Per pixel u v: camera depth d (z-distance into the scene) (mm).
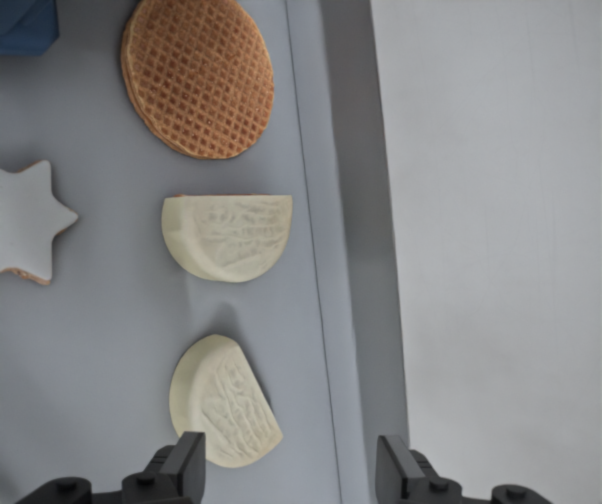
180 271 232
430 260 187
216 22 232
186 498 100
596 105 138
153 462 141
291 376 289
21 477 178
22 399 179
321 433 311
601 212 143
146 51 205
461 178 172
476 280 176
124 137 208
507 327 171
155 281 222
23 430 179
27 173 171
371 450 299
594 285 149
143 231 217
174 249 222
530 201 158
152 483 116
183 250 217
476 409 186
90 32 194
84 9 191
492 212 167
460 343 185
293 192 286
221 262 224
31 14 145
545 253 157
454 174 174
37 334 184
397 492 132
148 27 206
